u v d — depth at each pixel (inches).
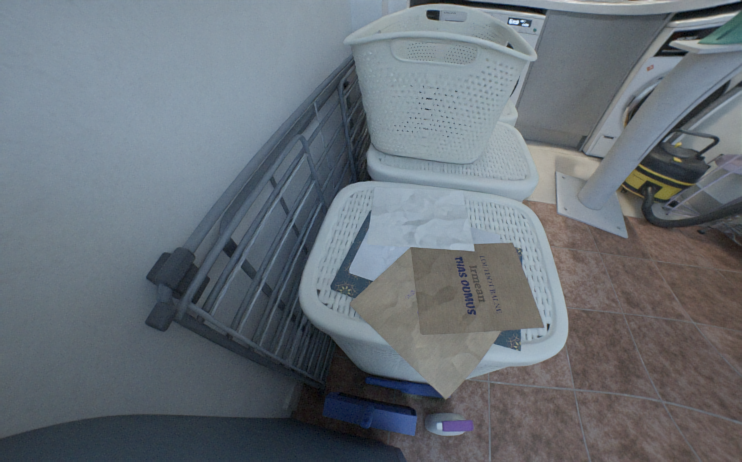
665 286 38.21
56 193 6.56
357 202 20.23
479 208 19.46
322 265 16.45
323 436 20.89
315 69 24.69
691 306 35.65
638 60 46.31
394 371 24.64
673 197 53.77
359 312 14.19
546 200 53.30
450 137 20.35
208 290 14.35
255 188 14.14
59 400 7.23
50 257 6.61
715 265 40.68
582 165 62.22
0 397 6.31
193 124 11.64
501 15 46.18
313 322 14.22
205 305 11.60
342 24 29.64
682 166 42.55
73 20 6.49
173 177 11.01
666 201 48.24
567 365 31.51
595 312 36.19
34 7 5.99
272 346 18.38
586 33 45.14
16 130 5.82
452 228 18.01
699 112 44.38
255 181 15.56
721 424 26.44
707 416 26.81
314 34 22.86
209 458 7.71
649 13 40.36
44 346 6.74
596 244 45.01
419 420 28.62
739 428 26.35
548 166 61.67
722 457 24.82
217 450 8.77
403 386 29.11
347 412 22.99
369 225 18.33
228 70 13.21
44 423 7.07
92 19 6.81
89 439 6.65
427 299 14.52
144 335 10.04
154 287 10.54
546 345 12.46
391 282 15.34
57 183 6.55
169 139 10.41
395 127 21.06
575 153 66.06
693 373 29.57
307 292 15.06
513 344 12.59
